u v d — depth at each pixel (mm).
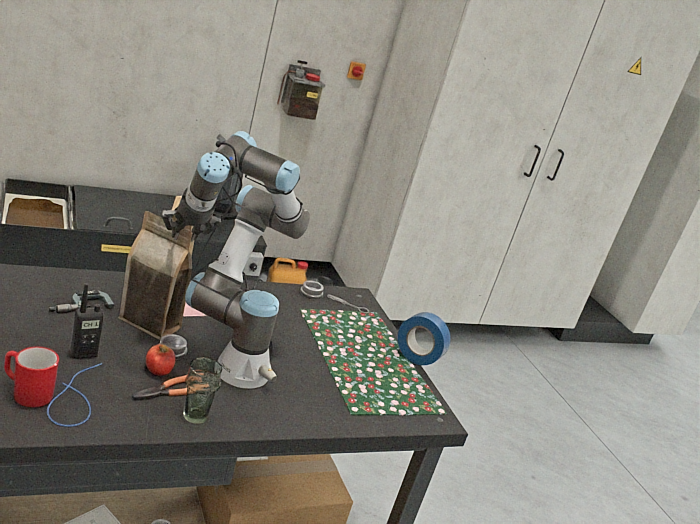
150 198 3439
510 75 3206
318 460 2190
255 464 2102
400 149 3421
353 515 2588
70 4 3022
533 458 3181
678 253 4131
